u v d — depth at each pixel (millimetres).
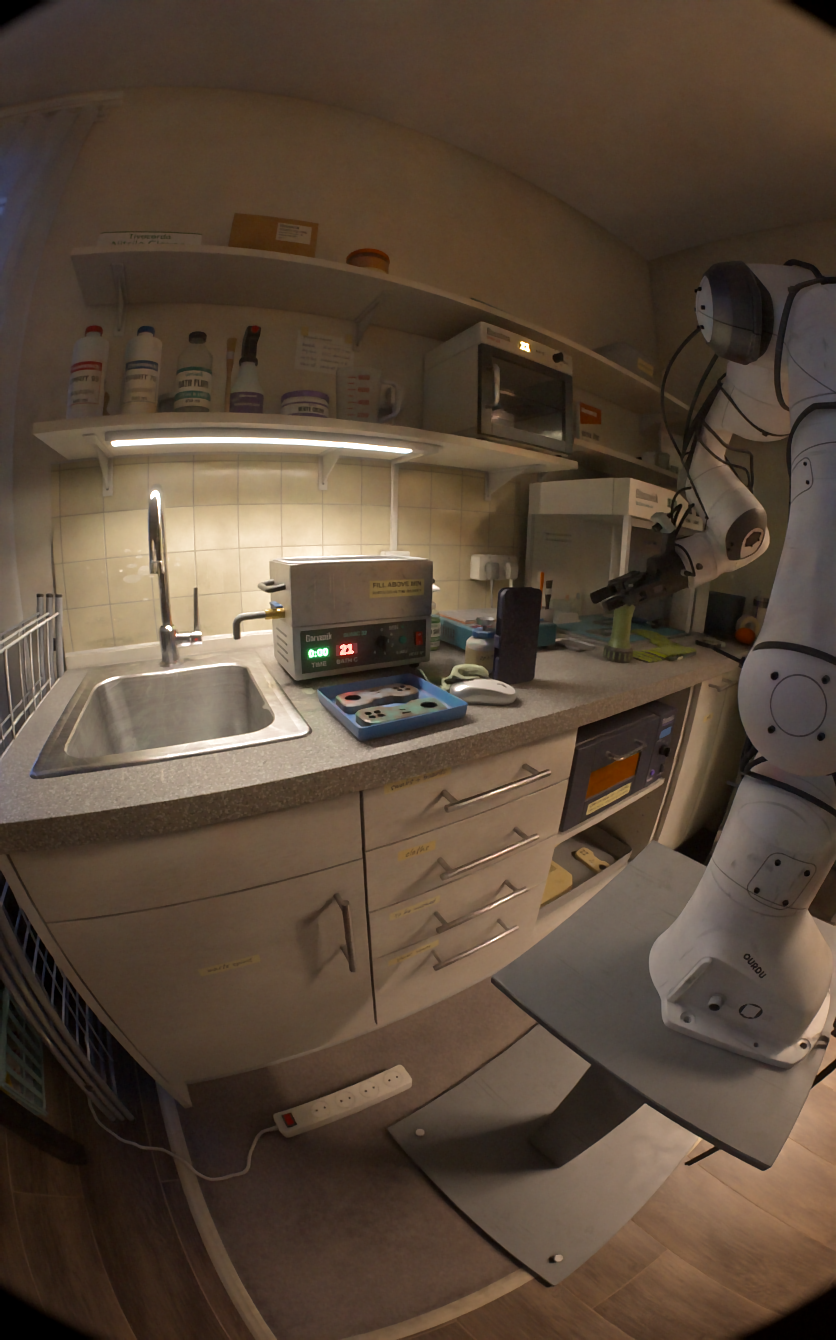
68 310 569
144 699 774
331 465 909
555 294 1148
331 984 628
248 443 787
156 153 479
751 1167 302
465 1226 344
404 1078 678
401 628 803
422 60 422
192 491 837
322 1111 583
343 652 755
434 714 590
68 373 625
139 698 769
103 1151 361
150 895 438
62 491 692
